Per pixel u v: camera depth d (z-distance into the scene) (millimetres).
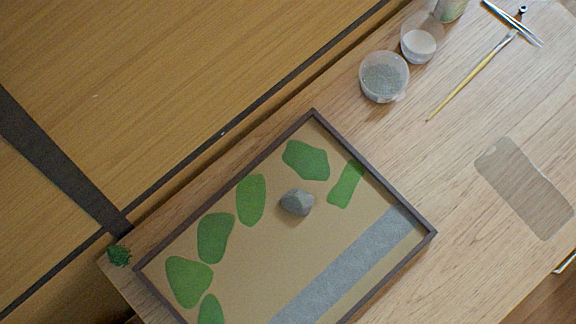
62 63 658
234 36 876
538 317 1839
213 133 1086
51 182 828
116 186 978
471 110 1180
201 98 952
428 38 1195
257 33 916
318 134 1144
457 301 1105
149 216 1136
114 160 908
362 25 1181
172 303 1079
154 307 1101
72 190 878
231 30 857
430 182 1151
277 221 1110
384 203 1118
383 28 1215
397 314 1100
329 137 1143
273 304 1080
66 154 802
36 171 782
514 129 1173
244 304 1079
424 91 1188
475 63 1201
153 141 950
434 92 1188
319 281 1088
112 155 892
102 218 1022
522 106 1183
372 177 1127
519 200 1143
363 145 1165
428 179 1152
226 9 806
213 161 1187
